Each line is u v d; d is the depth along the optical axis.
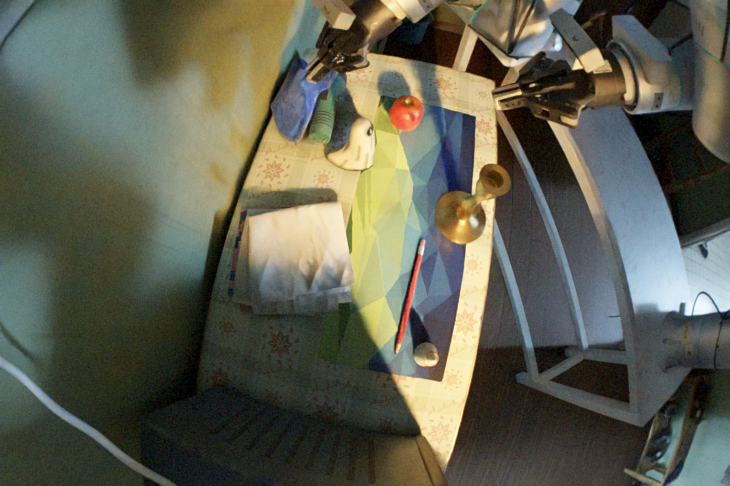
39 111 0.088
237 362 0.392
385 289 0.418
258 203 0.450
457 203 0.436
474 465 0.990
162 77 0.224
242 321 0.407
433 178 0.459
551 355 1.103
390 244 0.434
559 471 0.949
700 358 0.255
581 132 0.496
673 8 0.526
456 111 0.494
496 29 0.312
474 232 0.432
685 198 1.147
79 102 0.129
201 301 0.422
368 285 0.420
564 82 0.236
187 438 0.198
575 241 1.228
